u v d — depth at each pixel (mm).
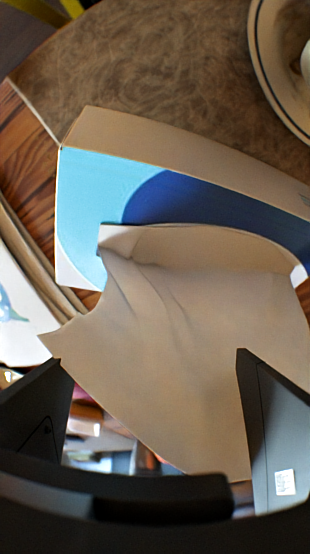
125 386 92
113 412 82
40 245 291
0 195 246
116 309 124
